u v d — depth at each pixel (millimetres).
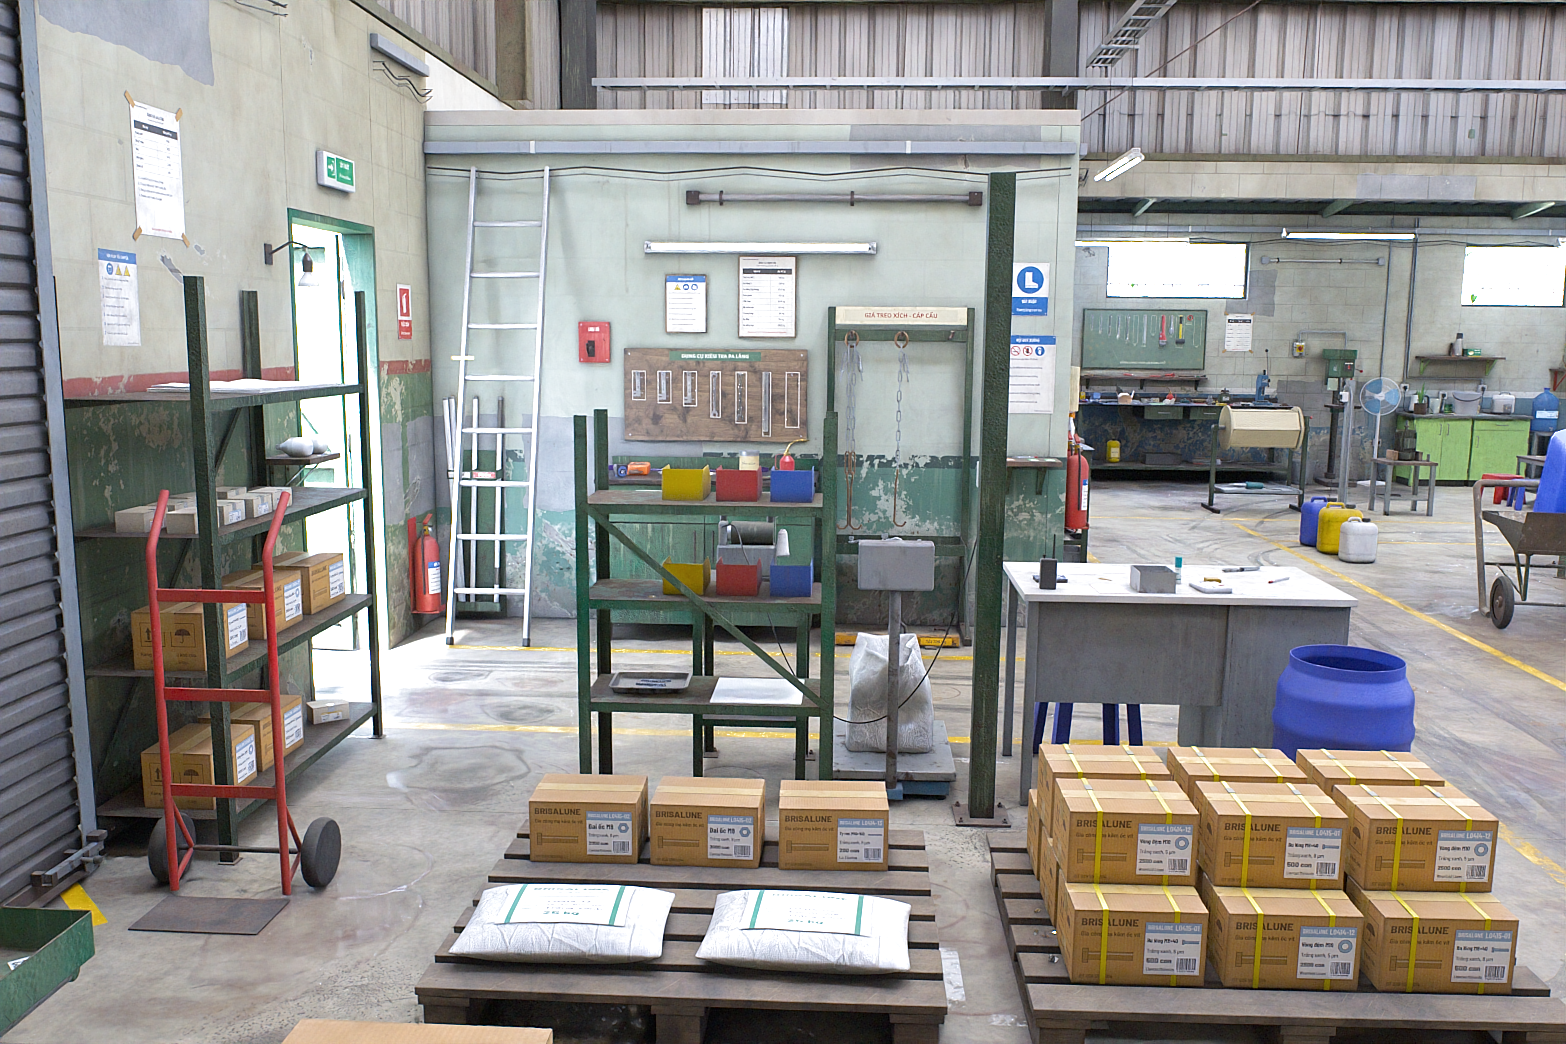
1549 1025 2678
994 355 3943
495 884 3331
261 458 4852
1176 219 14098
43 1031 2852
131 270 4009
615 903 2998
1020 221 6645
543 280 6604
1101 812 2921
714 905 3222
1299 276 14121
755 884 3351
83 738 3657
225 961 3189
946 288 6717
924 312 6683
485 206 6778
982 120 6577
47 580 3535
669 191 6716
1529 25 10484
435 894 3591
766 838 3656
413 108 6562
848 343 6617
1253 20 10624
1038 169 6600
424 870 3751
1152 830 2921
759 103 10916
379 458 6191
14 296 3358
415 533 6704
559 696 5573
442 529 7061
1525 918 3482
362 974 3135
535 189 6751
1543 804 4348
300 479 5289
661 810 3438
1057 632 4240
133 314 4026
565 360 6882
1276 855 2916
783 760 4760
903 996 2783
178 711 4343
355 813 4190
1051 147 6541
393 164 6293
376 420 6163
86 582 3801
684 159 6687
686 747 4900
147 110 4076
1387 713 3713
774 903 3003
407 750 4831
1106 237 14168
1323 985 2816
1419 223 13946
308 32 5278
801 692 3899
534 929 2891
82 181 3741
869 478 6892
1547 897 3615
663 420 6875
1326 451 14397
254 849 3633
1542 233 13873
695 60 10898
